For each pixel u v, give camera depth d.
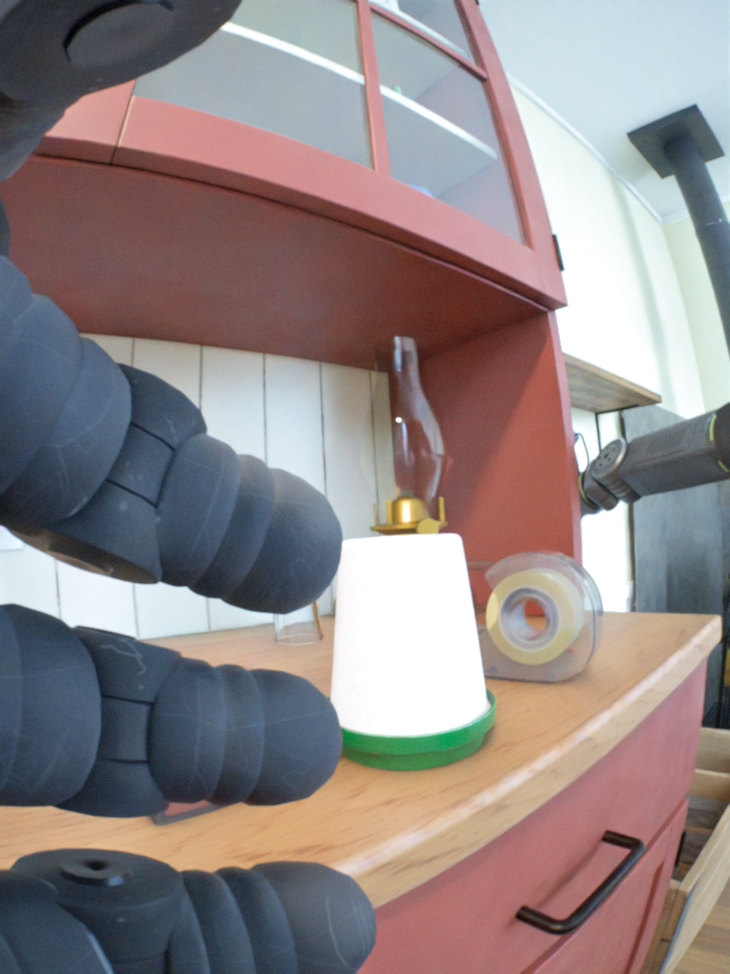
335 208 0.326
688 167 1.337
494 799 0.176
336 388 0.682
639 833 0.298
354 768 0.209
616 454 0.590
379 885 0.138
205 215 0.311
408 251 0.388
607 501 0.626
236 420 0.590
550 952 0.230
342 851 0.142
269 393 0.619
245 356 0.603
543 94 1.305
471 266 0.422
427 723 0.203
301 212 0.325
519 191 0.489
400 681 0.207
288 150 0.298
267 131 0.289
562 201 1.277
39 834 0.130
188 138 0.253
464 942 0.175
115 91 0.221
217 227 0.329
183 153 0.251
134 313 0.454
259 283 0.428
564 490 0.505
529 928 0.207
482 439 0.597
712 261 1.347
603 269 1.377
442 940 0.166
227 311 0.481
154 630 0.507
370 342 0.604
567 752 0.210
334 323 0.538
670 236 1.988
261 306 0.478
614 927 0.302
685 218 1.901
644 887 0.339
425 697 0.205
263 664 0.402
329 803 0.177
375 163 0.353
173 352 0.546
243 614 0.573
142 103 0.233
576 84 1.227
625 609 1.227
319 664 0.399
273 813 0.169
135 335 0.510
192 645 0.474
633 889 0.303
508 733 0.233
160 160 0.247
